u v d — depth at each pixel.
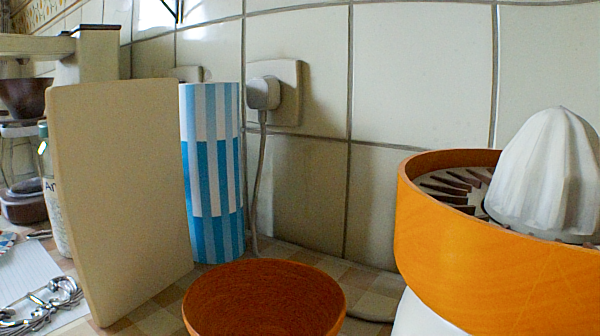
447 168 0.203
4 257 0.327
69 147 0.208
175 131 0.317
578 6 0.210
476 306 0.093
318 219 0.406
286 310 0.273
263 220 0.456
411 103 0.316
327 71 0.359
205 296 0.254
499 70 0.261
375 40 0.321
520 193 0.119
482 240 0.090
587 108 0.221
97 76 0.491
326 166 0.384
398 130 0.329
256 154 0.438
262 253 0.404
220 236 0.369
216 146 0.345
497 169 0.141
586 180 0.103
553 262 0.073
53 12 0.816
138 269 0.283
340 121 0.363
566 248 0.070
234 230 0.380
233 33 0.419
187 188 0.355
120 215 0.261
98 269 0.238
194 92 0.326
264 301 0.279
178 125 0.320
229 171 0.361
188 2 0.456
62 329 0.229
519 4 0.235
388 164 0.343
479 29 0.261
